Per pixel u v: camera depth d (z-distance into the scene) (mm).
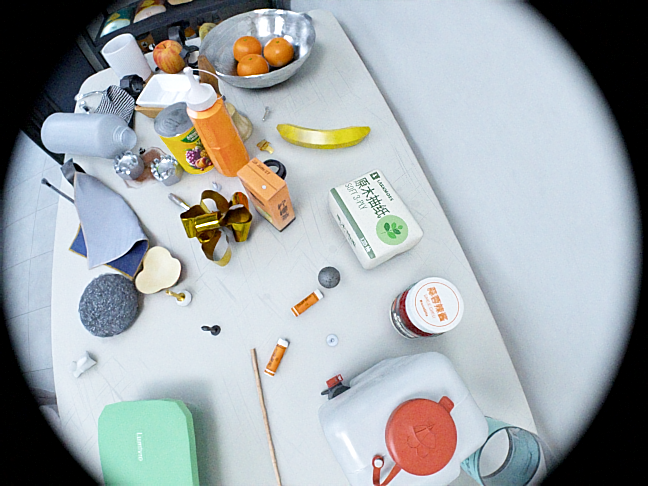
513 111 289
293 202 473
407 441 186
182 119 418
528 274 339
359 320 401
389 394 214
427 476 189
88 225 460
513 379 362
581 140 220
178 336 402
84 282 437
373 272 425
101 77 631
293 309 396
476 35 299
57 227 478
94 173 517
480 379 365
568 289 280
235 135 425
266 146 508
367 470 190
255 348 393
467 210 437
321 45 619
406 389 215
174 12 1140
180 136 411
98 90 612
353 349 387
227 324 406
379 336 392
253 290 422
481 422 207
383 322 399
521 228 332
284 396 369
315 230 453
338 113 539
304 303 398
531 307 347
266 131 530
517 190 321
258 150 515
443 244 436
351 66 588
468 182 413
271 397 369
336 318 403
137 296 411
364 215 391
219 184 487
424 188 473
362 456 194
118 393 374
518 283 362
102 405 368
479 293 407
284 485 330
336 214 424
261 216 466
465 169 411
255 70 525
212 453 345
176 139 413
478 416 209
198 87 342
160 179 474
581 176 232
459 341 385
